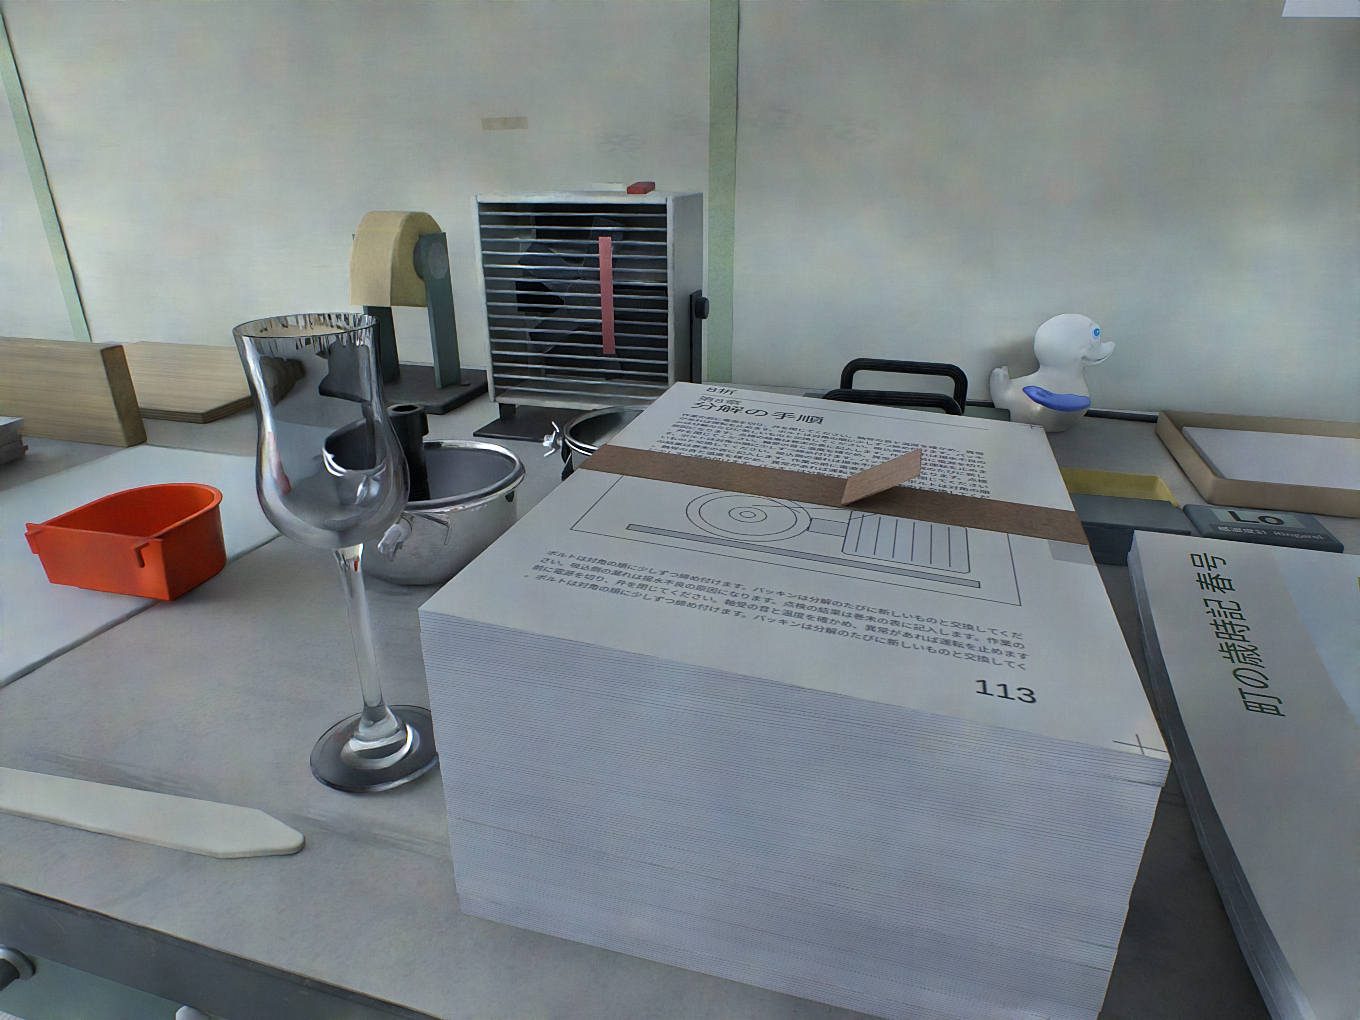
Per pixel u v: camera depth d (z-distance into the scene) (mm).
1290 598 412
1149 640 406
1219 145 721
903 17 753
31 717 376
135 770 343
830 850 225
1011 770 200
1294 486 572
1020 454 379
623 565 262
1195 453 633
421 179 944
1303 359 761
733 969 252
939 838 214
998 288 813
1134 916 274
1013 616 245
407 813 319
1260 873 259
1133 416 775
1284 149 709
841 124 800
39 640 436
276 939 268
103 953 282
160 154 1031
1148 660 401
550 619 231
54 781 331
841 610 243
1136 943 265
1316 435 712
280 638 437
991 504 320
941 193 797
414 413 474
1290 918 241
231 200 1026
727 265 878
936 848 215
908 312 845
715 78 815
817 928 236
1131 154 741
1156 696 379
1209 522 498
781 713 212
